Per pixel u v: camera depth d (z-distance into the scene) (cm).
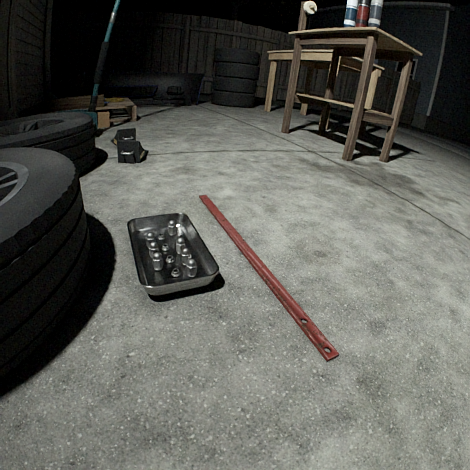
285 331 43.5
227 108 320.6
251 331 42.9
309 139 193.8
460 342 42.4
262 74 610.5
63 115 100.8
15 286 27.2
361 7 110.8
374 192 109.2
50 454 21.6
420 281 58.5
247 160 123.8
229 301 48.1
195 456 25.6
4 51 137.2
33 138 67.4
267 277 53.6
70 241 38.2
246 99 343.0
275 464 25.5
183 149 130.4
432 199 116.0
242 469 24.8
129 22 422.6
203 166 109.8
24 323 28.9
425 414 30.5
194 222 70.3
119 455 24.0
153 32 458.2
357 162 152.6
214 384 34.2
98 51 433.0
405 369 37.6
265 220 75.3
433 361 38.8
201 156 122.2
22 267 27.6
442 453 24.8
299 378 36.1
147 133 158.4
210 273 51.8
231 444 27.4
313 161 137.8
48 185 35.0
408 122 928.9
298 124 262.1
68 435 24.4
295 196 92.8
